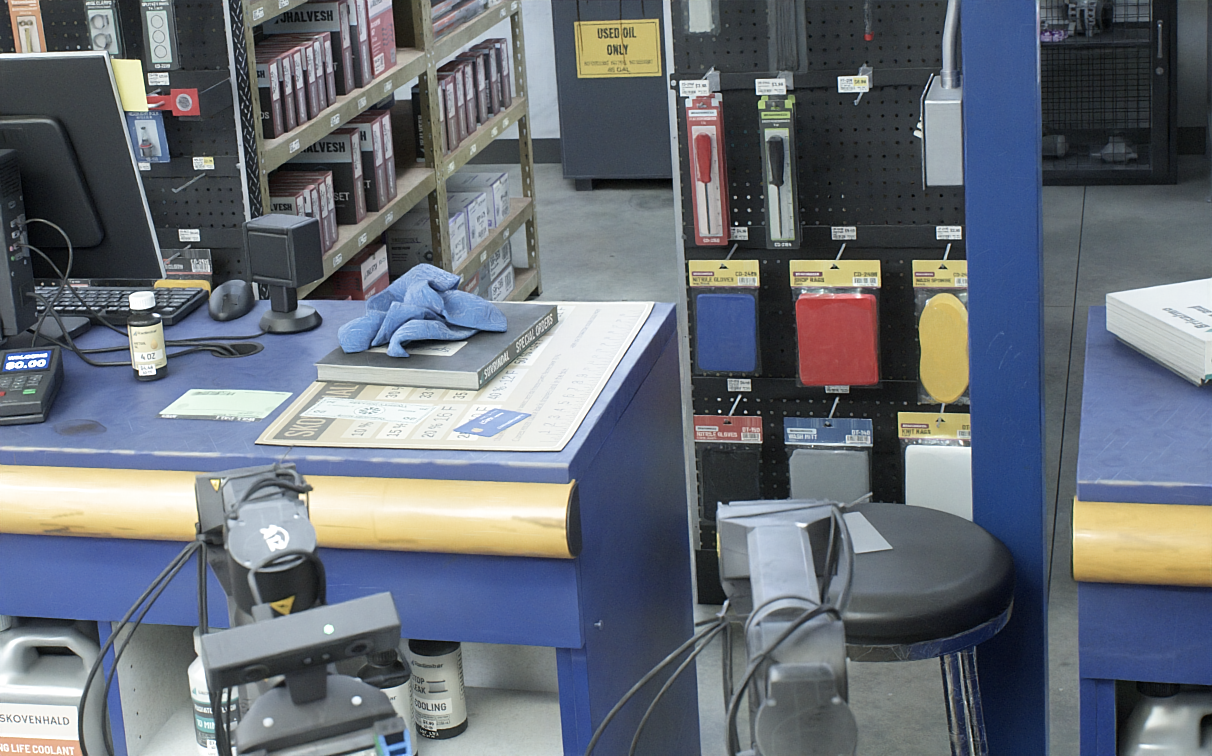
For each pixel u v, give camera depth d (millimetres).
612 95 7857
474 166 8559
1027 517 2933
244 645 1380
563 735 2547
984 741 2956
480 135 6150
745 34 4139
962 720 2719
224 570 1834
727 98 4182
